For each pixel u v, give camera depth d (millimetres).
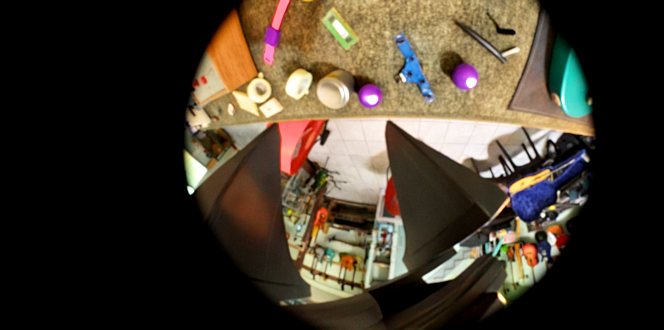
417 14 132
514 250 1595
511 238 1604
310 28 148
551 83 129
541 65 126
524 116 214
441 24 137
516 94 183
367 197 3025
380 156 1705
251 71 175
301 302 854
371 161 1815
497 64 158
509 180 946
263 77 210
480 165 1652
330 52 181
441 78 199
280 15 120
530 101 182
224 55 102
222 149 1753
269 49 162
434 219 50
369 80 217
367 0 121
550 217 1012
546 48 102
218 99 253
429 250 54
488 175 1842
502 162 1391
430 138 1377
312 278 1963
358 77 214
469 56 162
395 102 245
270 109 267
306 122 690
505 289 1233
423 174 56
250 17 107
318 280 2093
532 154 1356
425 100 234
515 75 161
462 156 1541
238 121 336
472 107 228
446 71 188
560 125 197
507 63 151
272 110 269
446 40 153
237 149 2242
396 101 243
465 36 142
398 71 200
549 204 690
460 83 166
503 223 1360
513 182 893
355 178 2292
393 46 171
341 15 137
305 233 1792
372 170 1998
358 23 147
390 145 82
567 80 92
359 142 1547
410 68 189
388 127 84
